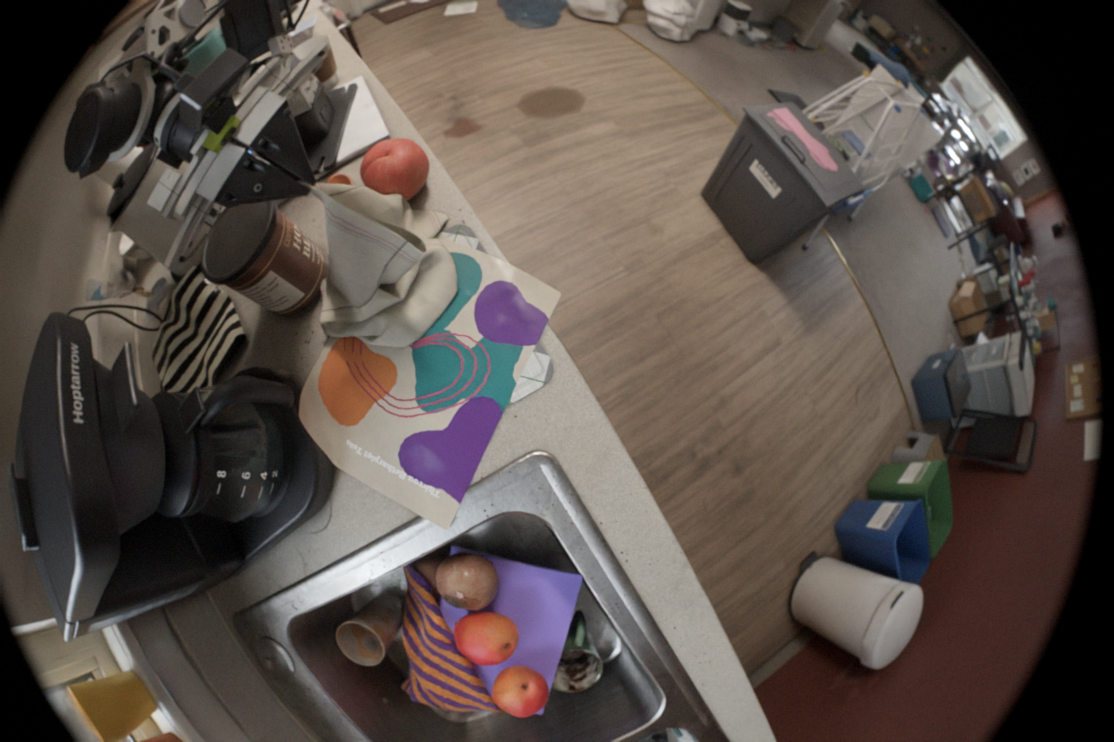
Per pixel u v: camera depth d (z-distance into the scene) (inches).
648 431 51.29
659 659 14.22
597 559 14.71
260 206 10.56
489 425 15.20
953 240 58.01
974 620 15.74
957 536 31.20
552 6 62.09
